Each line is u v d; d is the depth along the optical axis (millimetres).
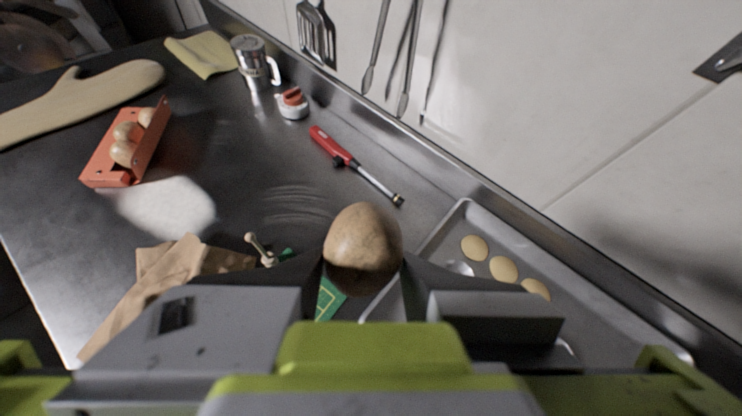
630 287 367
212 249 350
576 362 68
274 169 498
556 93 302
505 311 72
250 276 84
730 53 203
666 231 315
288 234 430
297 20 486
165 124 508
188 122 539
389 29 396
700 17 204
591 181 337
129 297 330
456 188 481
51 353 1000
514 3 276
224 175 479
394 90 466
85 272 368
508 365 66
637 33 232
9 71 727
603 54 255
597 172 325
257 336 57
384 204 481
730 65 198
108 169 433
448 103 408
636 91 255
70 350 320
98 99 529
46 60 681
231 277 82
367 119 531
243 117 563
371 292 115
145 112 474
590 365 369
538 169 376
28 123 477
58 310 340
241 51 528
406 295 113
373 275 107
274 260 382
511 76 323
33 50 652
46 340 1020
